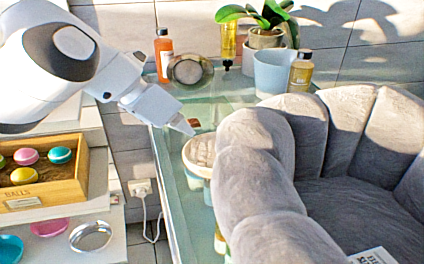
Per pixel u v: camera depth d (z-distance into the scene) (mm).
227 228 350
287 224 302
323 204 469
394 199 481
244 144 399
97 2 858
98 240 1178
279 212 325
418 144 444
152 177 1358
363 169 505
